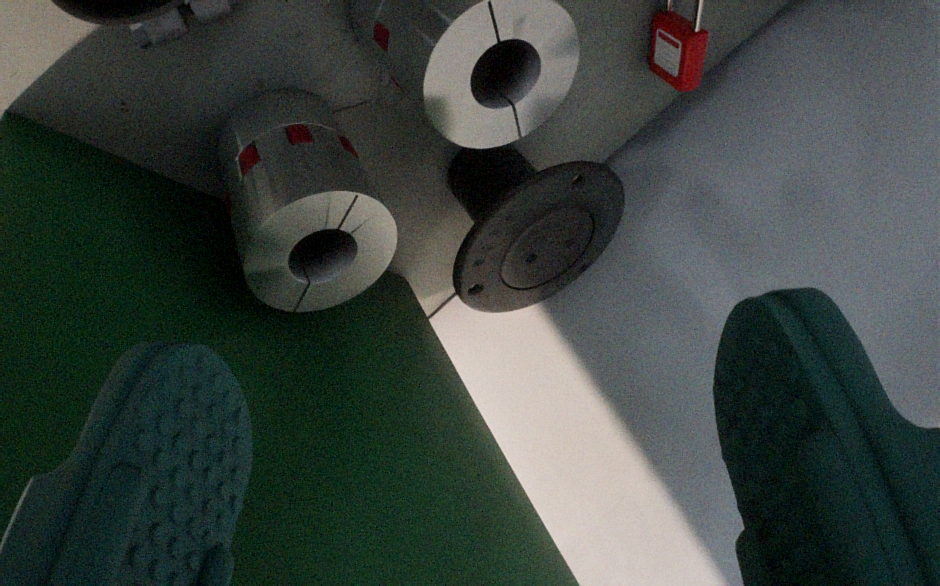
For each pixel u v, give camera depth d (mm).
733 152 341
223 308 196
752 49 345
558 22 159
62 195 155
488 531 231
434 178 313
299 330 229
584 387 365
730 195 337
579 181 252
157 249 185
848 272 279
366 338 272
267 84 214
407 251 355
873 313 264
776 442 51
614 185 266
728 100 350
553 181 240
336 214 185
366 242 204
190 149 218
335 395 217
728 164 342
